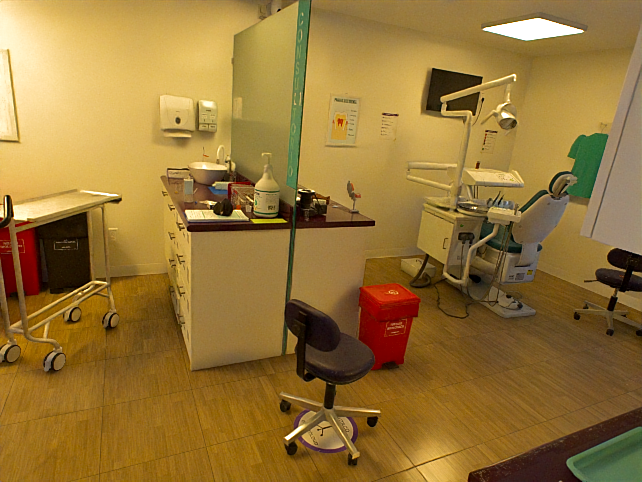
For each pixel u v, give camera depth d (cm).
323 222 256.3
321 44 387.8
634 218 53.8
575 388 270.3
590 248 451.3
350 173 443.6
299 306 181.0
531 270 380.3
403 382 259.1
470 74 470.7
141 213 365.8
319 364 187.4
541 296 422.1
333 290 277.5
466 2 312.4
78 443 190.7
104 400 219.2
